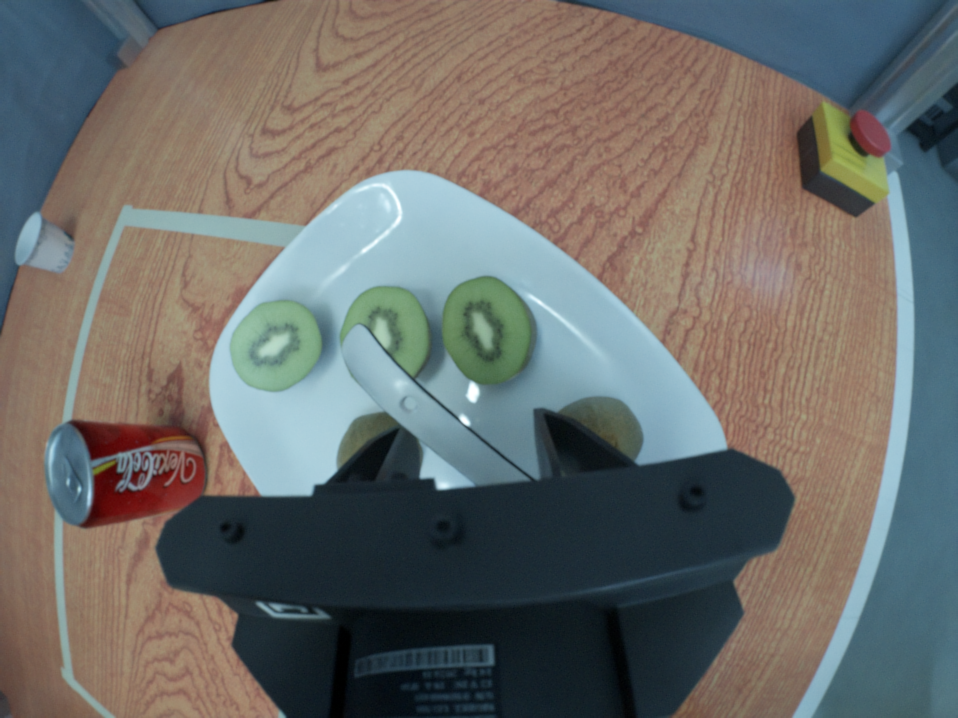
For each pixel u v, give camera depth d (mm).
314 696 66
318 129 314
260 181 312
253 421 267
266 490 250
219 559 60
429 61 316
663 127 291
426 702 54
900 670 760
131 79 369
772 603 237
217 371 263
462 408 266
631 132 292
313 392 275
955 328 908
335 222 273
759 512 56
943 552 808
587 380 262
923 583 805
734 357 264
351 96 316
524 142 296
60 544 287
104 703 260
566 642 64
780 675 226
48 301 327
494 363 235
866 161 220
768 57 282
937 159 991
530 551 58
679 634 69
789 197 275
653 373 248
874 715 742
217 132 327
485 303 235
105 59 348
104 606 275
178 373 295
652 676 64
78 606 277
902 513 861
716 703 229
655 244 279
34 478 301
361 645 69
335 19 337
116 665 266
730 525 55
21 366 322
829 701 791
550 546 58
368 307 241
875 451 243
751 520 55
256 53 341
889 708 735
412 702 54
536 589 53
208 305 300
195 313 301
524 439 261
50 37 246
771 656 230
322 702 65
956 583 775
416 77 314
